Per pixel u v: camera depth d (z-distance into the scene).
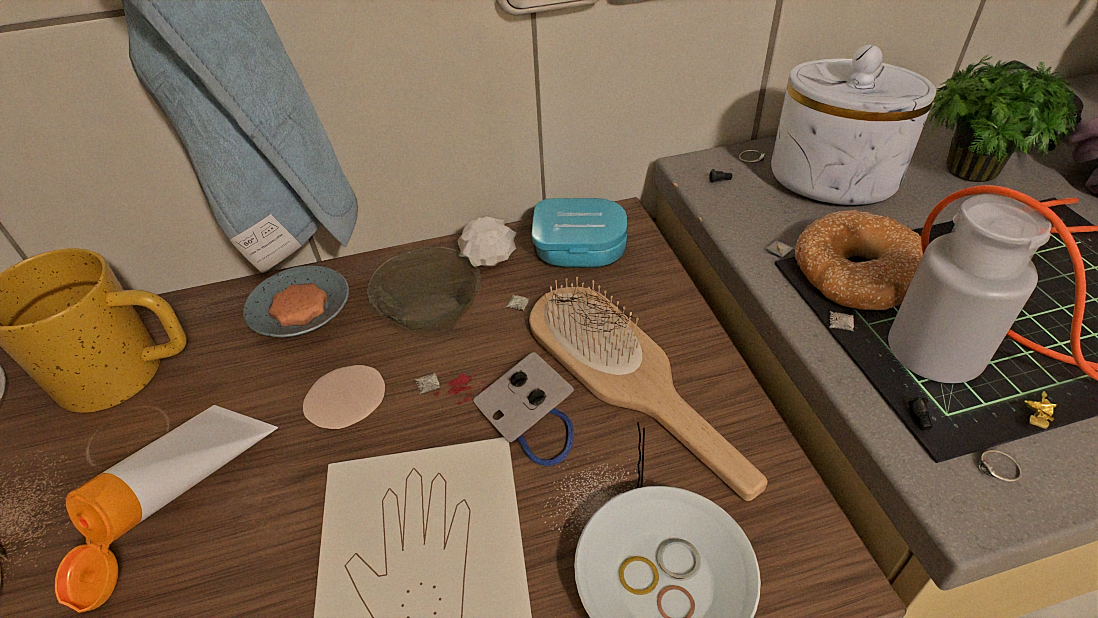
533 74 0.527
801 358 0.431
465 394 0.470
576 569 0.356
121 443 0.453
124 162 0.487
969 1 0.591
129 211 0.512
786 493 0.406
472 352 0.498
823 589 0.364
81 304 0.423
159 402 0.476
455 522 0.397
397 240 0.596
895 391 0.403
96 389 0.458
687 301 0.526
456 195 0.581
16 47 0.422
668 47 0.543
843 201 0.525
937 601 0.402
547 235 0.545
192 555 0.393
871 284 0.436
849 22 0.572
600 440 0.438
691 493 0.385
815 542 0.383
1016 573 0.408
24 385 0.493
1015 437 0.377
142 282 0.555
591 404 0.459
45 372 0.438
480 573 0.375
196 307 0.545
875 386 0.408
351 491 0.415
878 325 0.441
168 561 0.391
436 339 0.508
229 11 0.387
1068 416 0.385
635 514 0.387
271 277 0.545
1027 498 0.354
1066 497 0.353
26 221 0.496
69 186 0.487
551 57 0.522
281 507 0.413
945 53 0.622
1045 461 0.369
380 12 0.466
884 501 0.376
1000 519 0.346
